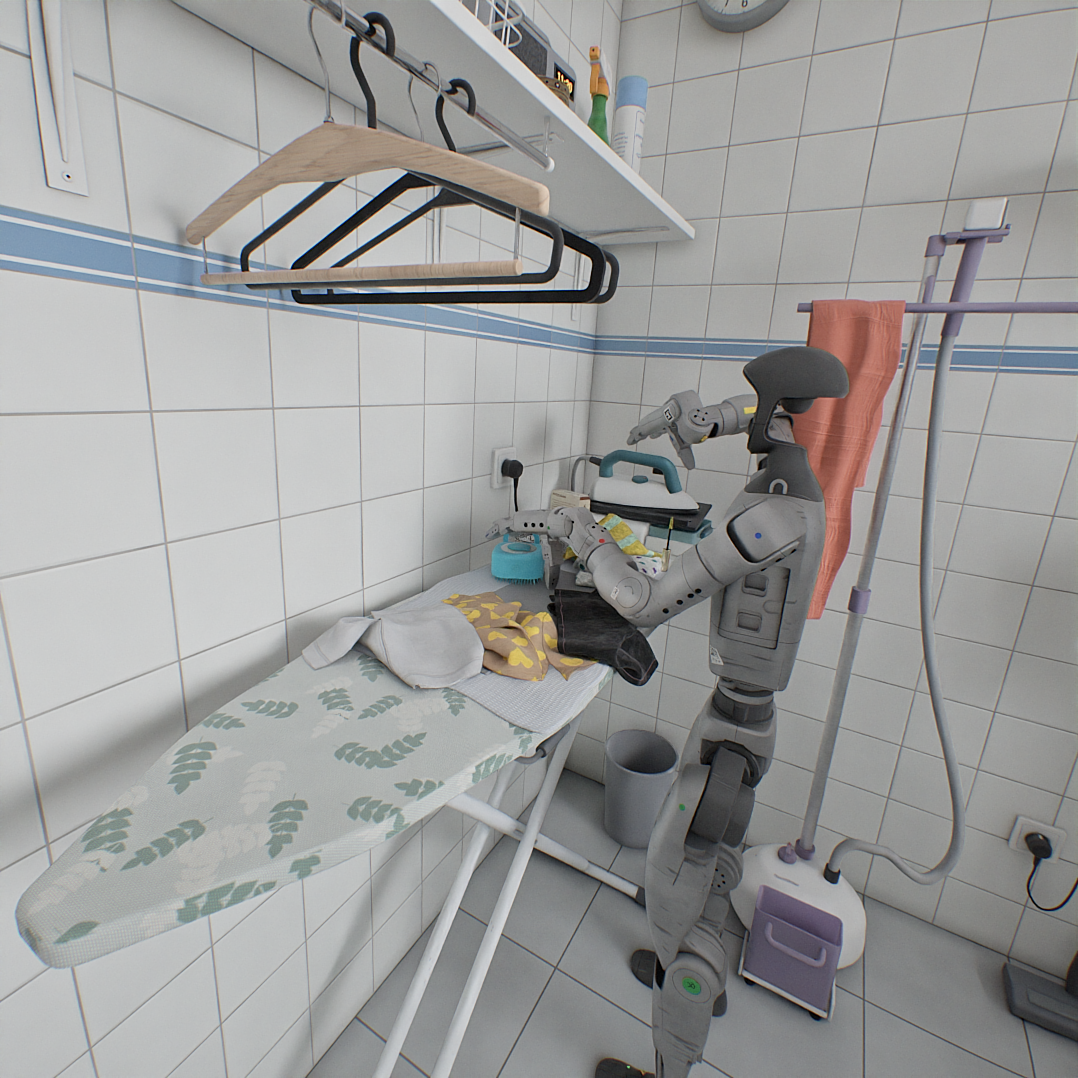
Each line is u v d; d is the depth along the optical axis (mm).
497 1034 1110
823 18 1172
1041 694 1208
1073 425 1101
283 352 737
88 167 528
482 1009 1152
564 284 1349
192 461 659
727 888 1082
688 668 1597
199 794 499
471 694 681
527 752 1635
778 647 774
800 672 1446
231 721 602
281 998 938
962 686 1276
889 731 1369
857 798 1436
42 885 406
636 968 1235
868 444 1073
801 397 764
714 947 899
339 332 809
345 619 777
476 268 429
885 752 1382
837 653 1393
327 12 457
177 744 561
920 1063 1109
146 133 563
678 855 831
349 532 893
